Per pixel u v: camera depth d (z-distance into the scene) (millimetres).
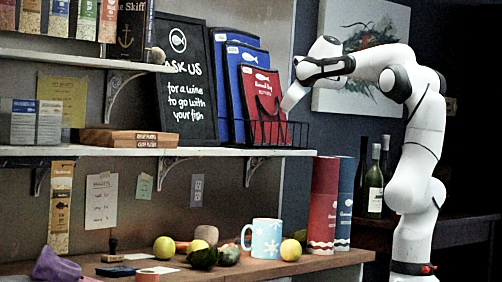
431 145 2950
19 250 2943
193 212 3585
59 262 2569
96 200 3180
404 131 4851
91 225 3170
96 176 3171
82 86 3092
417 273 2956
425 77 3018
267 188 3947
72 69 3058
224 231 3742
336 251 3611
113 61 2906
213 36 3566
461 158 5409
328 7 4142
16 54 2614
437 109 2949
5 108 2709
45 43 2963
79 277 2577
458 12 5239
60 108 2841
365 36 4405
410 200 2900
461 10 5267
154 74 3269
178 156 3362
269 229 3313
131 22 3075
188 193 3554
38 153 2675
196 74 3449
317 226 3501
